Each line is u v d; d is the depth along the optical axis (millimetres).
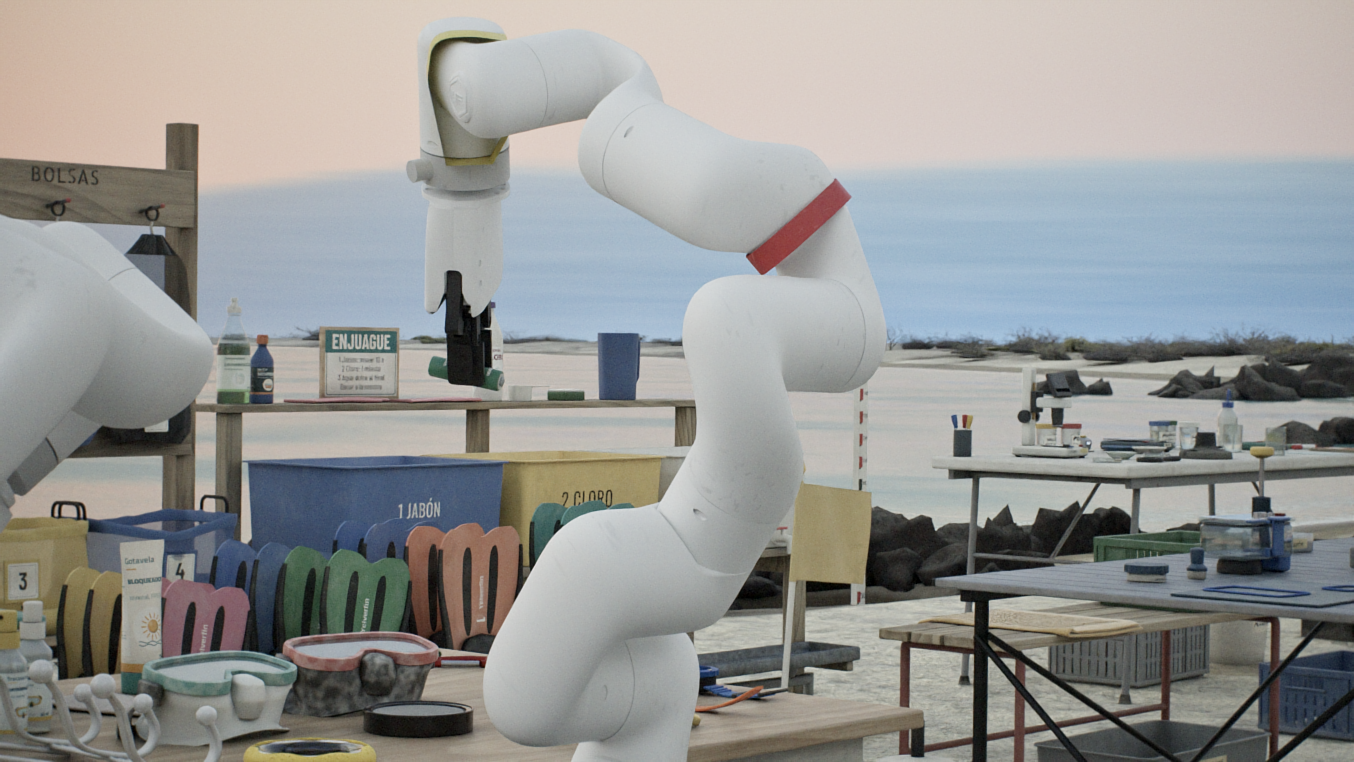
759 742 2384
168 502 6542
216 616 4249
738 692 2641
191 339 1621
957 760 6981
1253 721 7789
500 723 1953
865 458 11748
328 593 4425
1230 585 3662
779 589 13354
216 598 4247
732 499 1894
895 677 8709
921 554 13600
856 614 10728
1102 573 3919
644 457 7222
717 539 1912
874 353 1946
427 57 2157
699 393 1880
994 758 7024
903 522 13619
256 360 6863
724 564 1924
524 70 2095
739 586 1953
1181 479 8280
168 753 2239
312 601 4519
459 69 2100
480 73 2081
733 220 1923
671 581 1900
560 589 1900
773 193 1938
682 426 8041
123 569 2595
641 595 1883
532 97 2100
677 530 1922
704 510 1906
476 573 4663
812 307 1904
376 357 7277
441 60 2134
